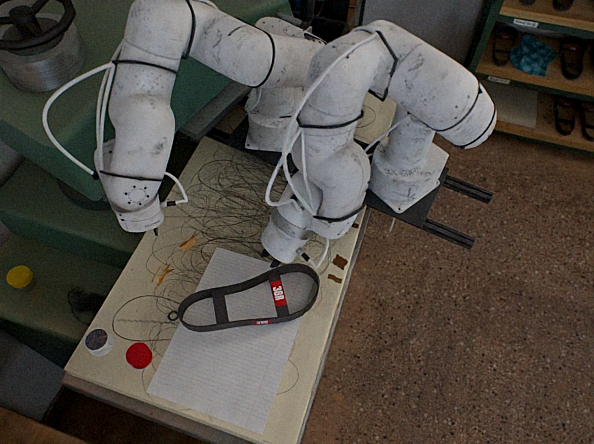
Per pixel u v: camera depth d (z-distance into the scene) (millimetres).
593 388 1733
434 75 549
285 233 741
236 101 1077
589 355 1800
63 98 790
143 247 934
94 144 816
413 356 1794
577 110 2343
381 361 1783
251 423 752
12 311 1048
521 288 1955
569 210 2176
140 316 853
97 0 950
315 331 838
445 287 1956
